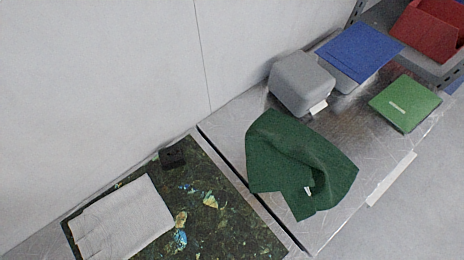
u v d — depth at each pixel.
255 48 0.663
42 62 0.331
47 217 0.579
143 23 0.390
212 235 0.579
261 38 0.648
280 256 0.556
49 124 0.406
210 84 0.641
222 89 0.701
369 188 0.636
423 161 1.681
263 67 0.774
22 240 0.577
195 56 0.526
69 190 0.562
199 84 0.608
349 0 0.849
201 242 0.571
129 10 0.360
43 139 0.418
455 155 1.702
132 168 0.667
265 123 0.735
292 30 0.730
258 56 0.704
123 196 0.616
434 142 1.754
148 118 0.569
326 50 0.759
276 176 0.649
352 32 0.801
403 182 1.607
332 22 0.885
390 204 1.537
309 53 0.887
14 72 0.317
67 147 0.467
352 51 0.754
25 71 0.325
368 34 0.792
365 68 0.718
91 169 0.562
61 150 0.462
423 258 1.385
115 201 0.610
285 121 0.738
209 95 0.677
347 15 0.933
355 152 0.688
